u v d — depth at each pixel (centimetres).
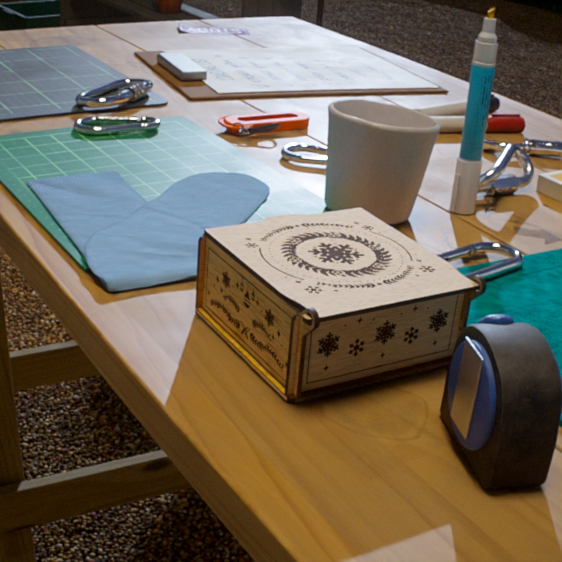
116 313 59.3
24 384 145.1
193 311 60.3
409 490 45.6
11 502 114.4
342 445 48.6
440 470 47.2
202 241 57.8
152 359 54.7
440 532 42.9
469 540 42.5
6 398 113.4
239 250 55.5
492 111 110.3
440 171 88.8
